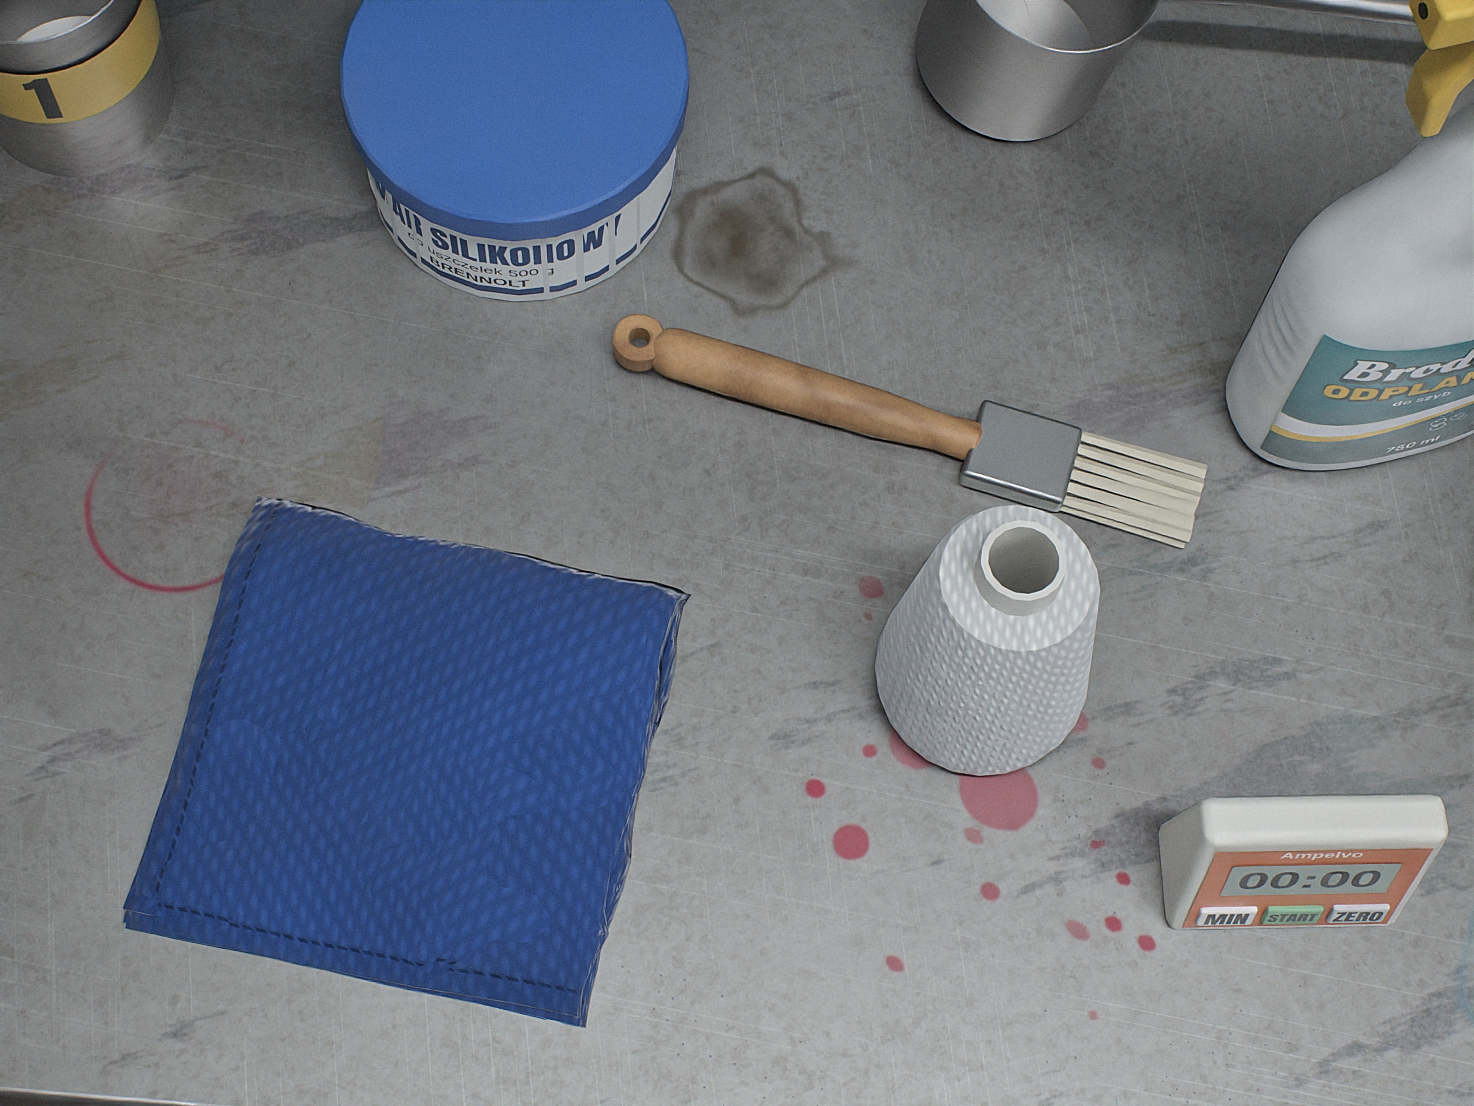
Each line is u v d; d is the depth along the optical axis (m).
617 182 0.843
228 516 0.865
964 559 0.761
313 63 0.930
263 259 0.901
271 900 0.810
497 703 0.833
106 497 0.866
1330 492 0.886
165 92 0.907
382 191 0.875
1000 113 0.908
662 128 0.851
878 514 0.876
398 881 0.817
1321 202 0.928
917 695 0.804
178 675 0.844
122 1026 0.802
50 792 0.828
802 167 0.923
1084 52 0.864
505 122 0.849
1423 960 0.828
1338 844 0.772
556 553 0.866
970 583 0.758
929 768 0.844
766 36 0.943
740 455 0.882
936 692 0.792
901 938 0.823
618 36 0.863
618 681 0.839
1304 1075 0.813
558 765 0.831
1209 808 0.772
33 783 0.829
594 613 0.849
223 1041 0.802
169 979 0.808
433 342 0.892
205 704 0.834
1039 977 0.820
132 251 0.899
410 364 0.888
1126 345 0.903
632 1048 0.807
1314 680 0.861
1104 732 0.851
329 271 0.900
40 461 0.869
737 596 0.863
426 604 0.842
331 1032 0.804
